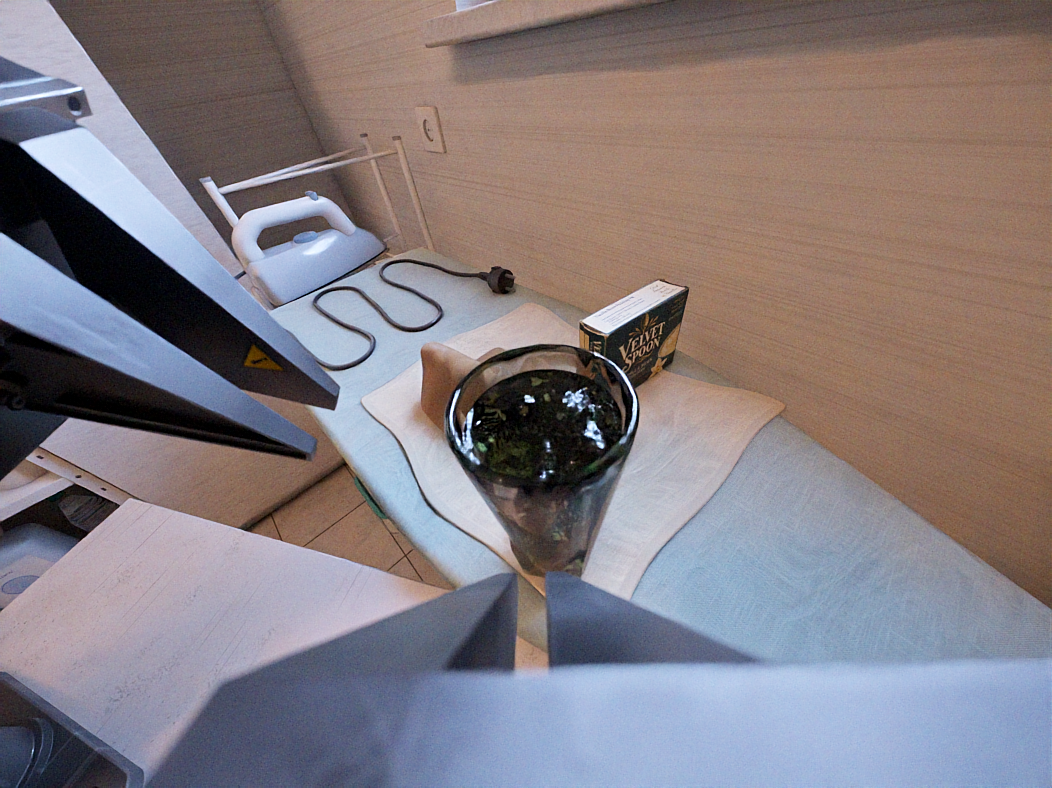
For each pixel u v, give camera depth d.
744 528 0.247
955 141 0.286
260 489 1.187
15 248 0.073
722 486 0.271
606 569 0.237
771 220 0.406
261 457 1.139
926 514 0.463
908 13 0.269
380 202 1.158
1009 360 0.332
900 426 0.428
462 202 0.826
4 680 0.255
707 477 0.276
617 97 0.453
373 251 0.709
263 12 1.013
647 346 0.319
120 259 0.098
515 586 0.109
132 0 0.873
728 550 0.238
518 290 0.528
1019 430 0.354
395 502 0.294
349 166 1.177
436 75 0.660
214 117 1.053
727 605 0.216
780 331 0.468
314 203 0.606
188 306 0.110
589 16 0.402
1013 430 0.357
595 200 0.562
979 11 0.249
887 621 0.202
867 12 0.282
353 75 0.860
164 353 0.093
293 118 1.172
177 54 0.955
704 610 0.216
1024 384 0.334
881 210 0.338
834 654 0.194
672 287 0.319
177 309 0.111
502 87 0.570
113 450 0.874
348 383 0.415
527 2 0.411
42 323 0.074
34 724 0.228
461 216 0.861
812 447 0.286
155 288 0.105
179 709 0.238
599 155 0.514
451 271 0.584
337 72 0.905
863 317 0.395
